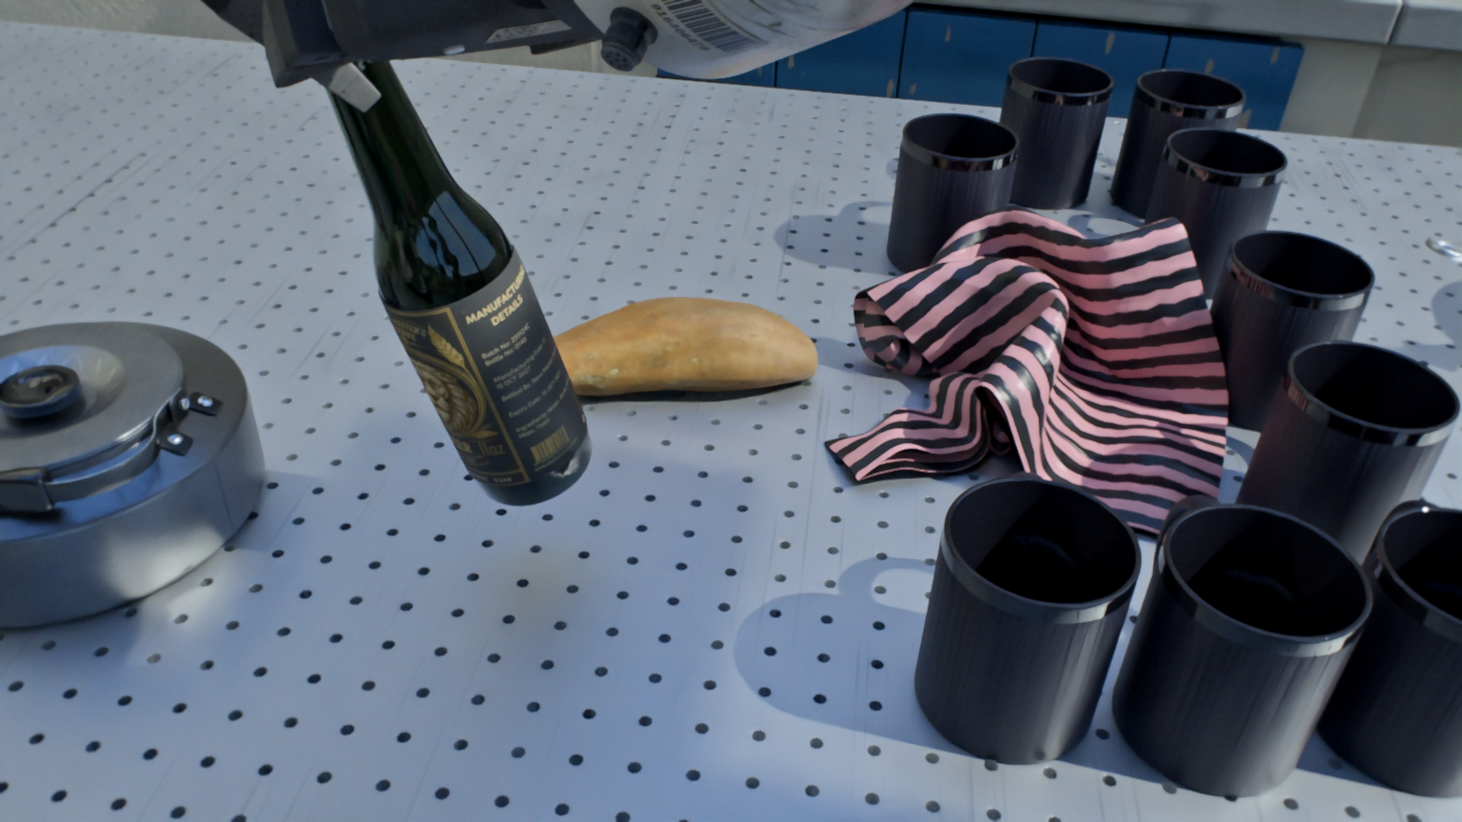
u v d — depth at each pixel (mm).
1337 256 726
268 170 961
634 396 732
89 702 529
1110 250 711
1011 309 718
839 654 570
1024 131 935
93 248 849
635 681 551
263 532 621
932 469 678
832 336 797
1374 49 1178
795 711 541
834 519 653
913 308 733
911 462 677
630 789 504
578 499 653
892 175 1003
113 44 1170
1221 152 871
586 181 969
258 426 693
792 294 839
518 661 558
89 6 2033
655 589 600
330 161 979
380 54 320
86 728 517
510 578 602
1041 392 660
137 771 501
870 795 509
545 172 980
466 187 951
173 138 1002
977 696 506
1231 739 492
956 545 534
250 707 530
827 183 985
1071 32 1192
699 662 562
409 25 308
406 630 571
